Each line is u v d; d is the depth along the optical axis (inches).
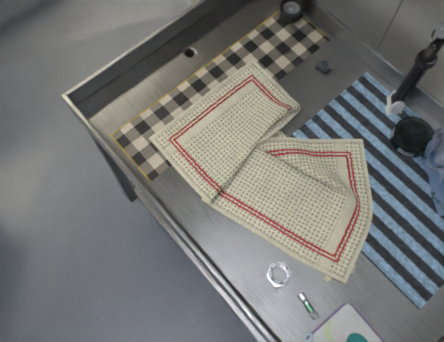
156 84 43.78
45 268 67.57
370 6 42.75
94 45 82.45
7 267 67.61
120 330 64.44
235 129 41.73
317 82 43.79
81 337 64.09
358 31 46.05
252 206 38.85
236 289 36.30
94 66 80.80
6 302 65.79
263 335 33.71
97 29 83.77
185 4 86.13
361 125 41.67
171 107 42.69
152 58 44.95
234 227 38.26
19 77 79.76
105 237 69.35
